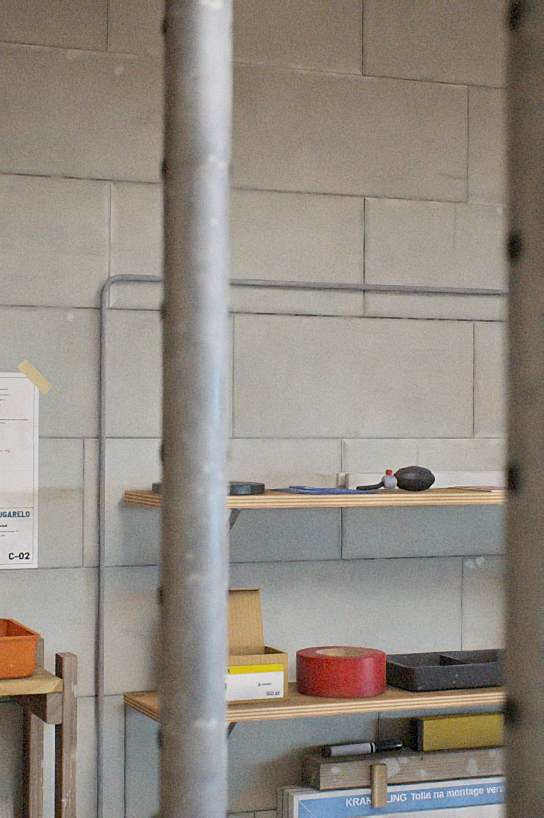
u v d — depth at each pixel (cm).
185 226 113.0
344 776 259.5
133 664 254.4
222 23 113.9
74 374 250.9
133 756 254.2
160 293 256.2
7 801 244.5
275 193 263.6
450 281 275.7
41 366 248.9
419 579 273.2
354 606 268.7
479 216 277.8
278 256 263.8
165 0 114.4
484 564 277.9
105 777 252.6
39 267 248.9
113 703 253.1
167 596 113.5
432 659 267.2
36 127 248.8
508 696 70.2
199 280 112.9
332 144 267.5
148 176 255.5
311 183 266.0
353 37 268.9
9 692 222.7
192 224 112.9
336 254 267.7
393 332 271.5
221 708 113.9
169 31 113.8
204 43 113.0
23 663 225.4
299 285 263.4
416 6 273.3
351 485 260.2
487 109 278.4
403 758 263.5
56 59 250.0
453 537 275.7
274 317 263.4
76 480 251.0
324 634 266.6
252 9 262.1
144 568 255.1
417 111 273.4
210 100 113.2
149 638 255.4
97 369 252.2
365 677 247.4
